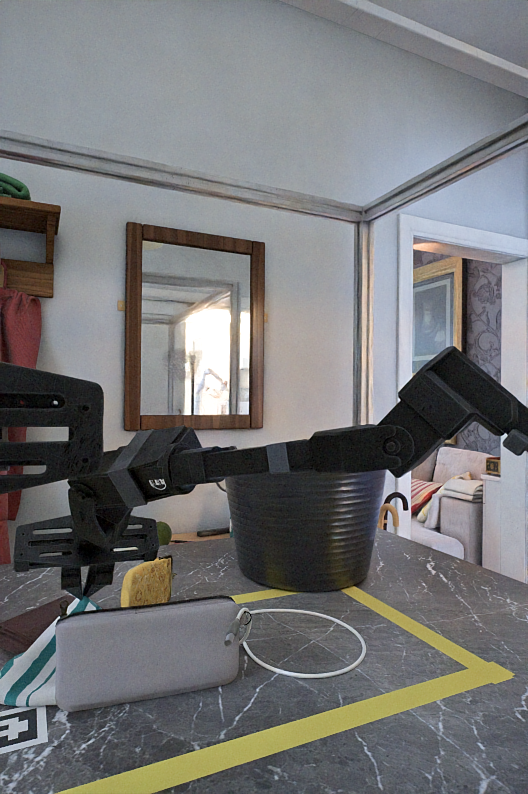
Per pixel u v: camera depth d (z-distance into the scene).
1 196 1.250
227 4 1.726
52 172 1.492
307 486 0.836
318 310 1.876
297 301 1.838
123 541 0.557
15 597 0.841
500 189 2.279
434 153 2.115
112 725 0.516
